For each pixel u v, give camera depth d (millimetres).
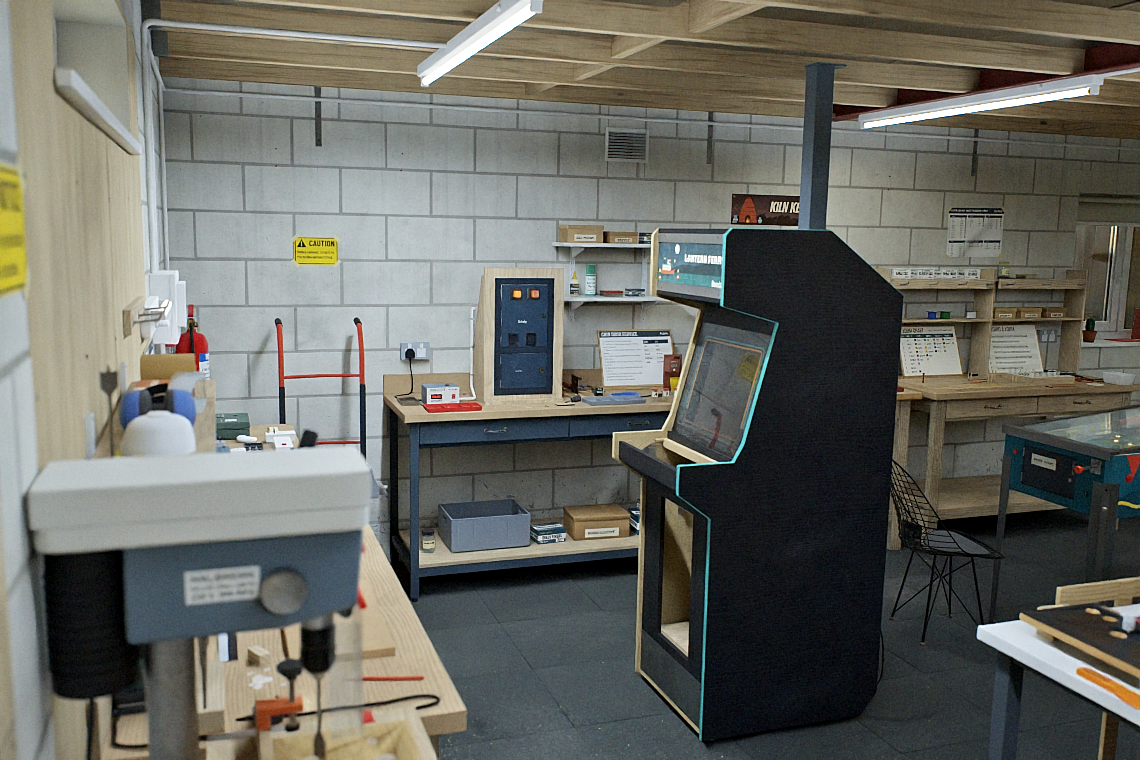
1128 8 3282
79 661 1170
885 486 3493
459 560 4755
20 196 1137
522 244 5229
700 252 3365
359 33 3647
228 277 4774
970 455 6409
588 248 5352
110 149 2188
